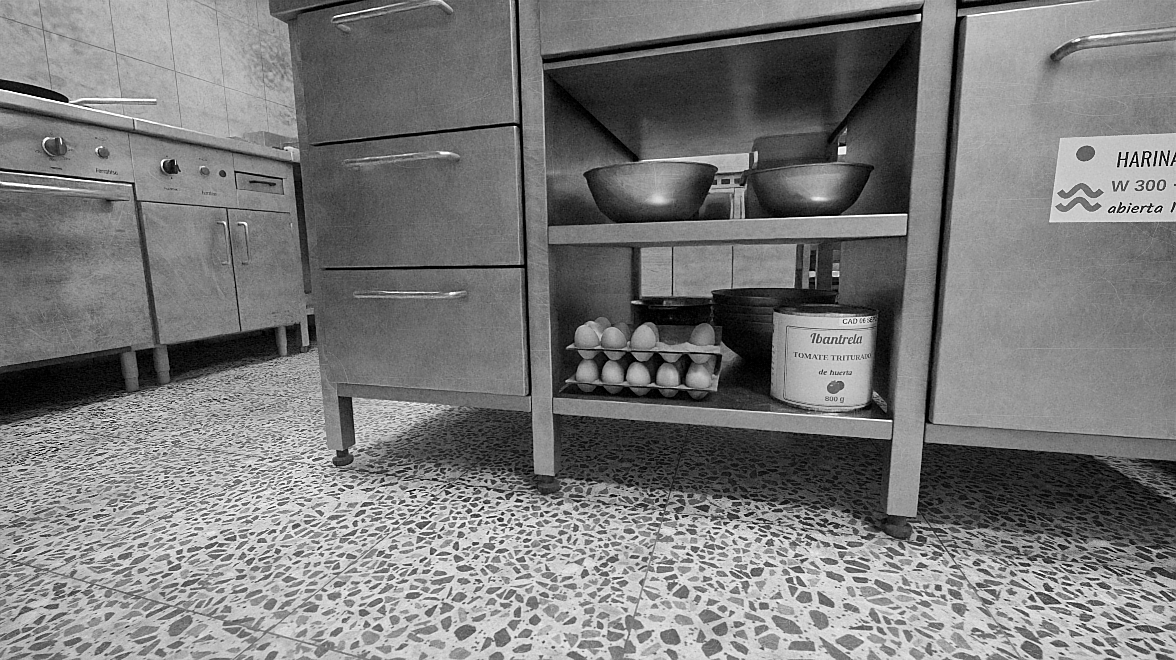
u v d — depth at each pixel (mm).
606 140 1250
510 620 592
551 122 837
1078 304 621
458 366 897
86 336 1472
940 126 654
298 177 2578
